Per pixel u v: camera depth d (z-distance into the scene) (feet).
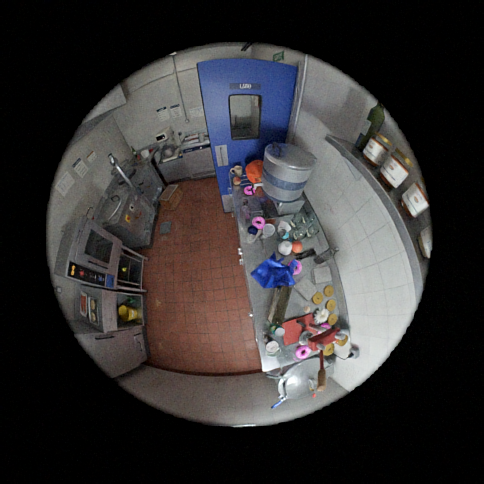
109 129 3.261
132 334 2.914
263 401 1.428
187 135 6.540
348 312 1.783
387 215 0.989
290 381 1.474
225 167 4.302
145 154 5.573
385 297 0.949
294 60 0.924
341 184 1.856
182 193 7.487
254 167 3.290
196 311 4.677
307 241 2.930
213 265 5.623
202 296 4.989
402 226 0.461
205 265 5.629
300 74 1.201
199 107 4.985
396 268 0.833
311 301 2.275
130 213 4.340
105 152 3.641
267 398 1.533
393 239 0.913
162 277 5.350
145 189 5.985
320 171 2.373
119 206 3.908
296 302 2.302
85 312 1.747
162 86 2.971
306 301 2.289
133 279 4.666
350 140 1.243
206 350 3.845
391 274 0.915
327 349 1.425
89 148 2.392
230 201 6.109
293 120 2.567
